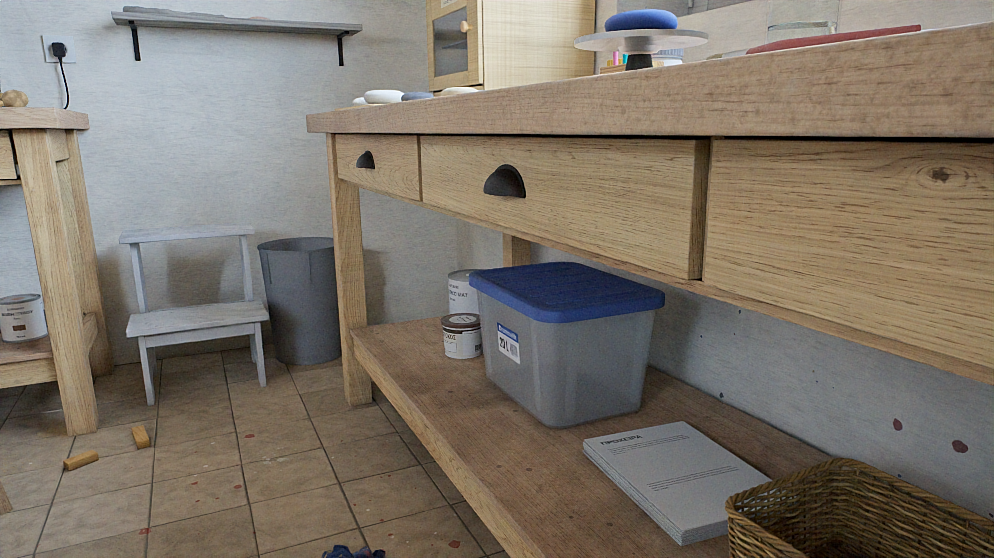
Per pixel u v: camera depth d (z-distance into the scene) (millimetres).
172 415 1967
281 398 2078
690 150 550
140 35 2216
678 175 567
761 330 1352
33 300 1875
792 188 461
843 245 430
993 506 981
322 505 1484
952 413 1020
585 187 701
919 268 387
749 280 507
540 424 1309
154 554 1321
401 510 1462
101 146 2235
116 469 1655
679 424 1246
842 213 428
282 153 2484
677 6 1741
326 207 2595
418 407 1396
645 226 616
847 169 421
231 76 2357
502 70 1657
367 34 2524
